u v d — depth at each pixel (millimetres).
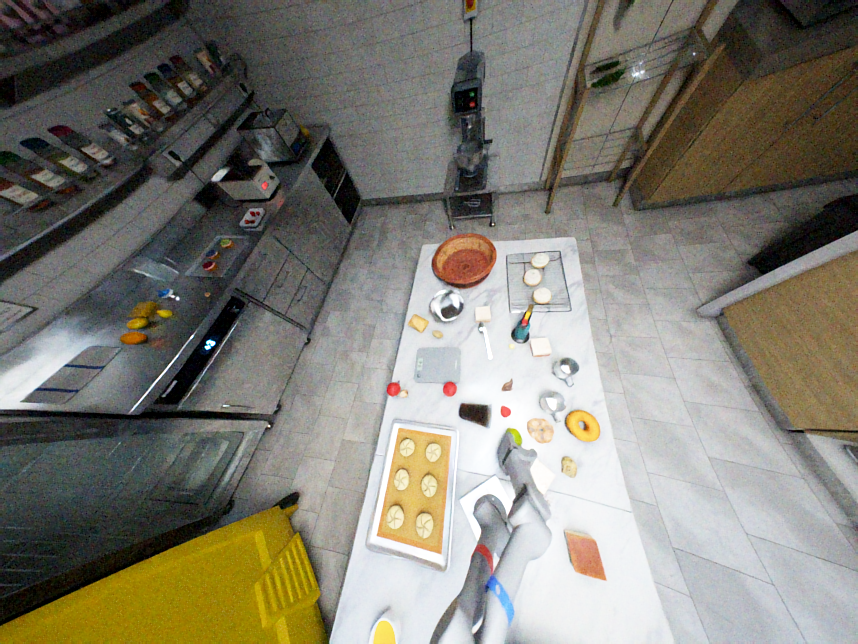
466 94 1728
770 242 1956
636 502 1399
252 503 1784
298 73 2195
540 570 728
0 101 1464
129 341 1418
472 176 2274
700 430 1498
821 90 1630
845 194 2029
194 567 1119
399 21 1855
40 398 1380
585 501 773
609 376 1704
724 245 2008
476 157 2103
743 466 1412
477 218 2734
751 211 2102
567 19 1768
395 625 717
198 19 2095
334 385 2088
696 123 1807
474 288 1235
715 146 1831
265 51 2133
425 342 1142
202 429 1518
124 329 1550
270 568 1273
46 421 1122
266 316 1843
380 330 2268
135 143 1627
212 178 2129
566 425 858
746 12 1704
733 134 1776
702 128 1763
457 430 914
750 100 1644
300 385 2155
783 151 1864
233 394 1653
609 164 2462
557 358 987
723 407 1533
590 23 1777
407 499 857
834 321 1257
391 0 1794
